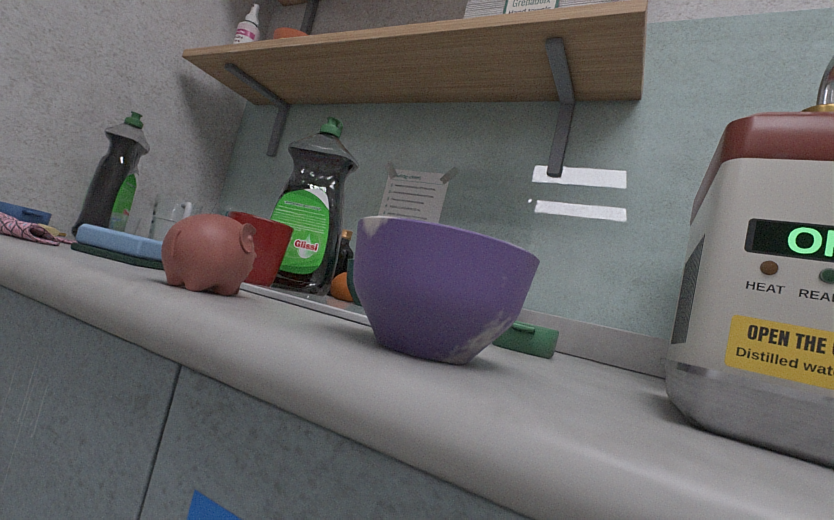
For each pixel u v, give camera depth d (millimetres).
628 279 696
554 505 137
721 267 373
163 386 258
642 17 554
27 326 340
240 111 1185
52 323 324
